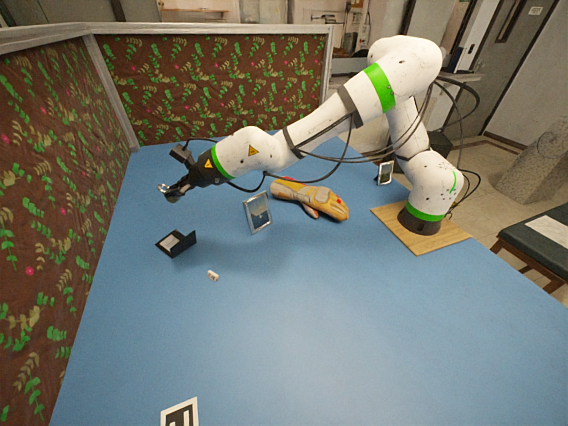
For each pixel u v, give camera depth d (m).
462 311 0.654
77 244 0.678
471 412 0.486
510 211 2.344
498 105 3.578
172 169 1.228
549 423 0.474
